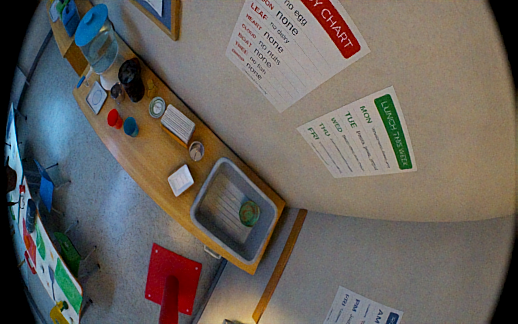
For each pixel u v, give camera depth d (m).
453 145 0.165
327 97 0.332
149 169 0.710
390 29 0.155
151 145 0.722
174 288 1.126
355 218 0.656
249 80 0.437
